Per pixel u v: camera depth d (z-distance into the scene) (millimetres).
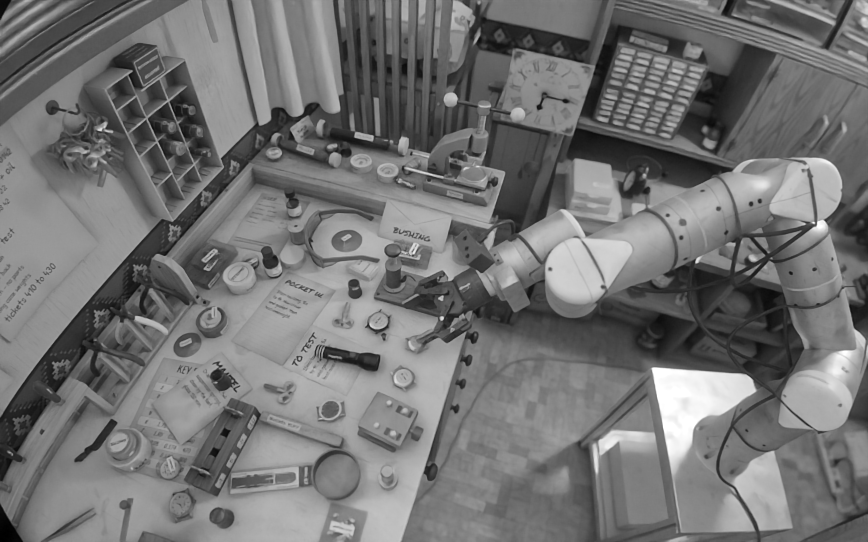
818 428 718
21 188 546
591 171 1479
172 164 838
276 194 1084
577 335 1956
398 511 662
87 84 602
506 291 761
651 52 1282
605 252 632
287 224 1022
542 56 1187
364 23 1034
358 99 1208
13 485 511
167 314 802
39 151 561
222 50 884
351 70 1143
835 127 1228
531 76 1239
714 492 956
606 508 1368
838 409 672
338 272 946
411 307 891
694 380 1142
